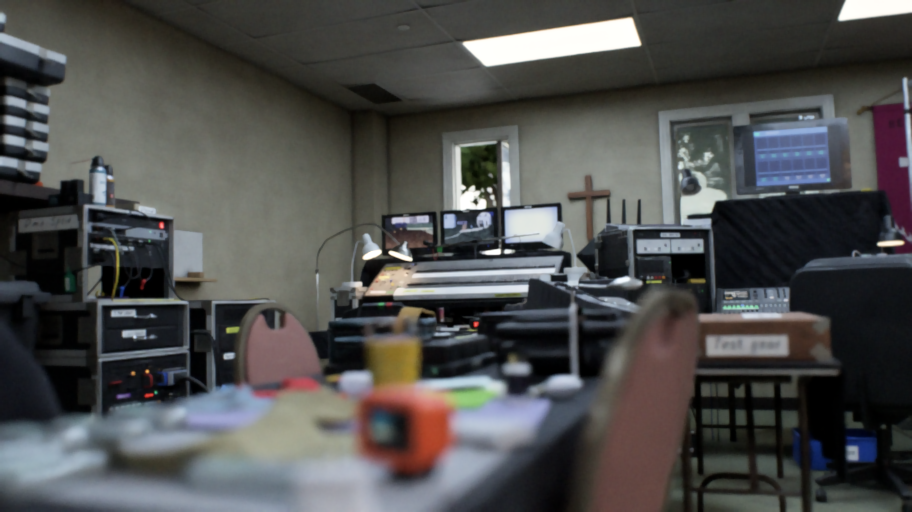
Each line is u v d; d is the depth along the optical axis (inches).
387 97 249.84
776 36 197.17
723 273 179.95
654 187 239.93
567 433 39.50
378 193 265.43
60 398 114.78
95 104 155.51
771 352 73.50
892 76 216.99
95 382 112.20
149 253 130.76
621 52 208.90
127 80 164.52
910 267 111.27
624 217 180.67
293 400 44.54
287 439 35.74
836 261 119.97
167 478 29.57
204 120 189.44
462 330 175.00
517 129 256.55
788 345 73.00
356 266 263.02
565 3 172.64
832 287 119.27
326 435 37.70
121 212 124.22
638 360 35.03
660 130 239.42
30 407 47.50
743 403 226.69
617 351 34.19
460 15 178.94
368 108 263.42
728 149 235.25
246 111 206.83
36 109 119.98
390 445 28.60
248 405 48.86
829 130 178.69
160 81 174.60
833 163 178.02
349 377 51.67
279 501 25.86
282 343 85.69
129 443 37.37
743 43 202.37
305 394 45.09
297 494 23.47
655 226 166.96
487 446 33.87
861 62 220.20
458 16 179.56
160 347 131.60
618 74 229.46
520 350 66.55
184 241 179.69
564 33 193.06
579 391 55.24
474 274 191.14
